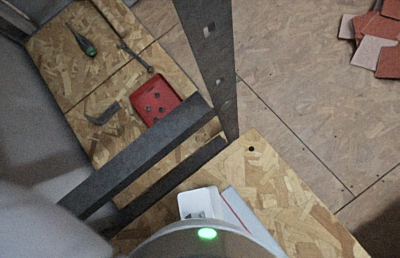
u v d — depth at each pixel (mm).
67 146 596
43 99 658
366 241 821
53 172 483
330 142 921
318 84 983
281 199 241
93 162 605
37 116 574
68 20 742
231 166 260
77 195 279
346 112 934
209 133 555
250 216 243
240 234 76
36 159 467
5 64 615
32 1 994
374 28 921
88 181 280
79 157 609
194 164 561
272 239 234
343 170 888
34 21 1057
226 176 259
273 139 971
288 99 996
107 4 722
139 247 76
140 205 566
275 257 72
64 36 730
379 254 805
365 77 949
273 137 973
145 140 276
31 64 749
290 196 240
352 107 933
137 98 617
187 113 273
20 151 445
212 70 182
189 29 125
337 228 225
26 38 781
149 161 277
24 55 751
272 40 1075
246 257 59
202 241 64
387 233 814
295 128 962
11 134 456
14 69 637
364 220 837
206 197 191
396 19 902
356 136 906
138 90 603
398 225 812
